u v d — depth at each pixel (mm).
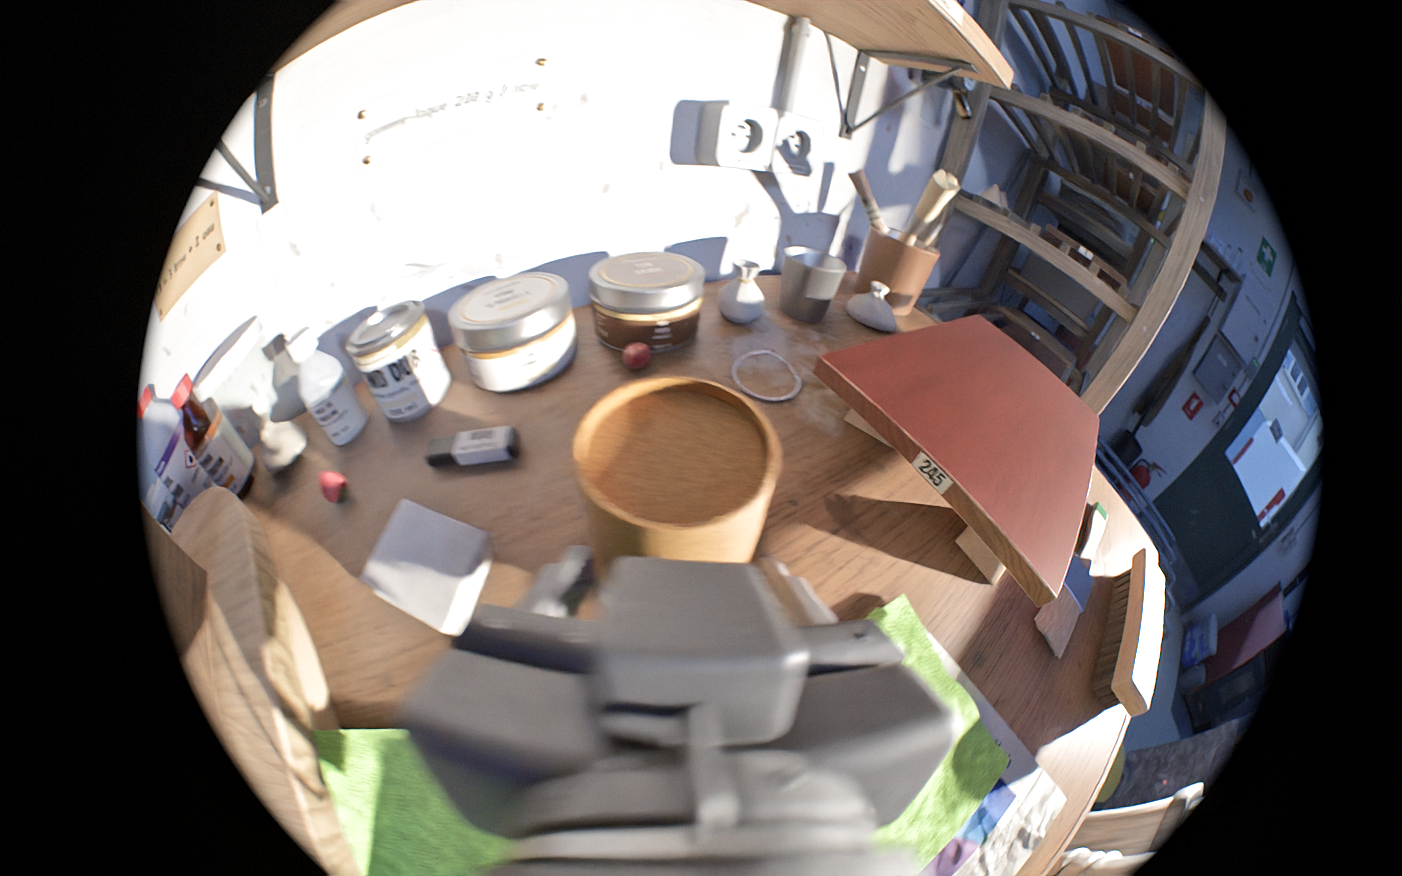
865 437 268
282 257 102
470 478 193
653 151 280
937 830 80
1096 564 203
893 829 84
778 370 310
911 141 404
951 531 217
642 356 265
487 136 181
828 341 361
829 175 403
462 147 174
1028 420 232
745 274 324
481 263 267
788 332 360
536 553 171
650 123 253
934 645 159
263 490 123
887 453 260
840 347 356
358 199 137
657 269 288
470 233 239
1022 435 215
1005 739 114
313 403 143
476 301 228
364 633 108
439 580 130
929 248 411
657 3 143
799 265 333
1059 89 308
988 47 123
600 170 269
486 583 153
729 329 347
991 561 190
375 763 58
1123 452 1247
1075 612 162
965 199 462
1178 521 983
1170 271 181
